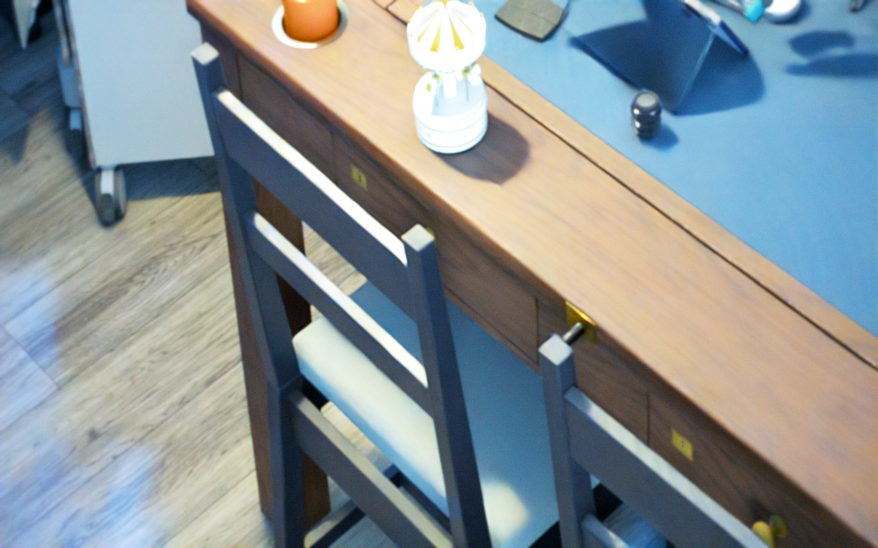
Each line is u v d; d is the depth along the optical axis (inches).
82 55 134.42
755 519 82.00
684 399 81.69
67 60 141.72
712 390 81.52
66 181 144.05
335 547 119.57
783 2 97.83
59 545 121.16
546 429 97.64
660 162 91.27
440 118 91.76
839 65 95.09
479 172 91.63
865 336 83.02
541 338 89.56
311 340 102.86
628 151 91.94
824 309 84.23
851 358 82.23
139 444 126.28
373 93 96.04
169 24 133.46
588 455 78.09
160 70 135.25
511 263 88.07
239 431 126.45
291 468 105.14
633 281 86.12
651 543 118.21
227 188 95.17
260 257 97.74
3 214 142.05
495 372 100.46
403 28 99.36
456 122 91.79
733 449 80.35
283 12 100.80
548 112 94.21
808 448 79.11
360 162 96.37
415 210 94.01
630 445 75.39
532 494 94.90
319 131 98.39
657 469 74.52
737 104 93.67
